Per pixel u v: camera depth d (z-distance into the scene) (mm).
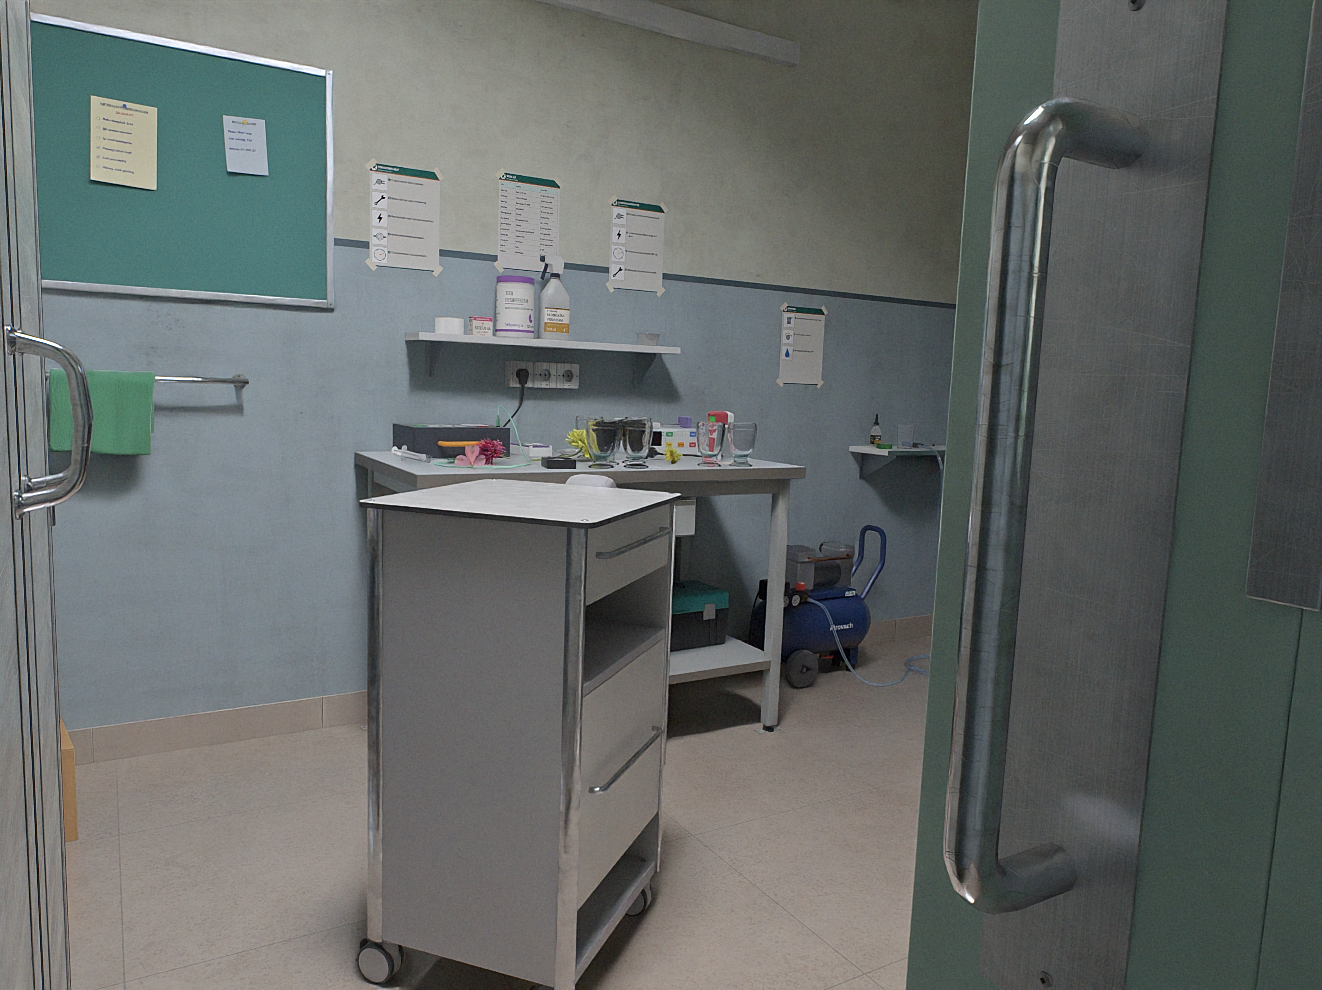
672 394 3351
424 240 2834
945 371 4043
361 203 2729
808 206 3558
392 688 1592
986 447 298
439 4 2772
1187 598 302
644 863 1902
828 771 2672
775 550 2883
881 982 1730
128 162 2412
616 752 1654
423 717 1576
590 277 3131
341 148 2682
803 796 2503
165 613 2597
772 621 2907
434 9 2767
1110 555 324
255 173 2561
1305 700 273
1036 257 287
